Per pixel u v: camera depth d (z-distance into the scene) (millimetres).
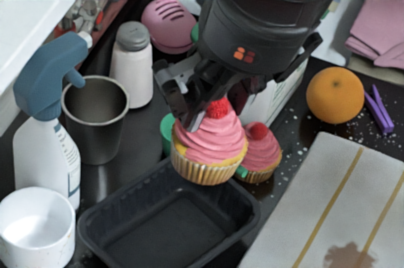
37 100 1109
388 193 1310
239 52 689
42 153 1171
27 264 1166
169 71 785
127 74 1332
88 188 1290
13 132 1338
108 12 1460
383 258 1248
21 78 1100
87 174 1304
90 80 1294
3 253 1175
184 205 1282
